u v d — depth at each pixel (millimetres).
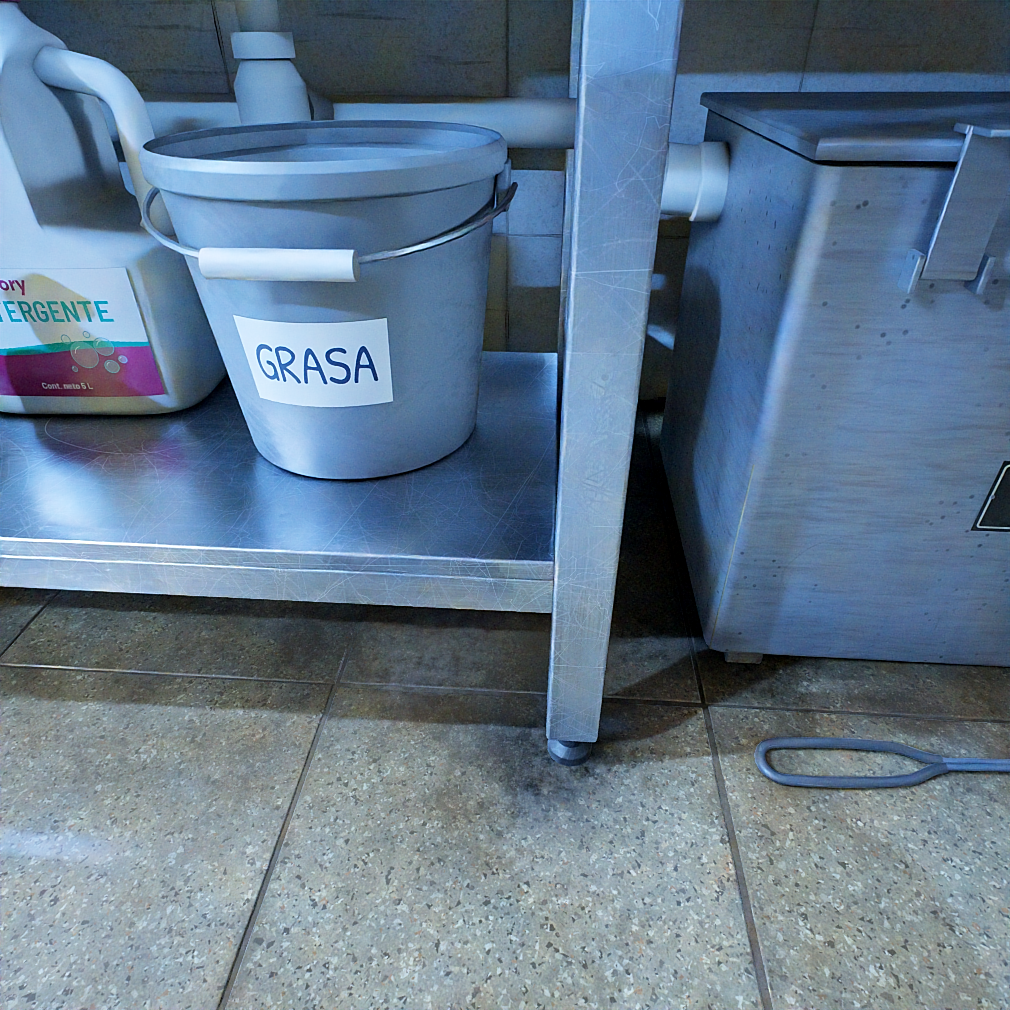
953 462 431
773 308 408
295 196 337
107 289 483
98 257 471
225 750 508
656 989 379
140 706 542
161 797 477
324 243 359
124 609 634
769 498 456
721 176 529
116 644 597
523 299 919
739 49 745
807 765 495
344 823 460
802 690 551
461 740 514
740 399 471
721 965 389
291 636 605
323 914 412
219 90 805
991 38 723
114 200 530
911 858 439
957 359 393
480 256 426
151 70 799
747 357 458
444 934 403
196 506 438
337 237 358
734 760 498
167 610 633
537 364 626
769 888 424
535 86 779
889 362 397
